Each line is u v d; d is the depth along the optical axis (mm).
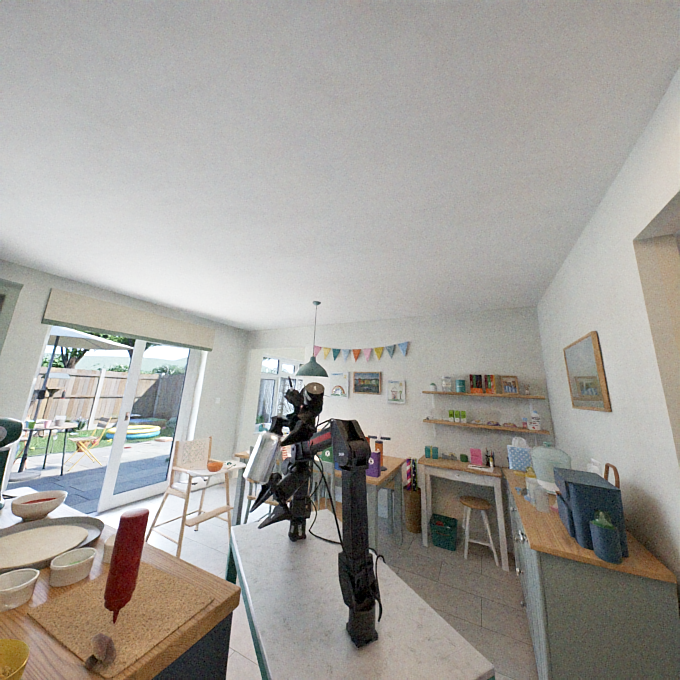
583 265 1698
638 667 997
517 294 2693
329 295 2921
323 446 802
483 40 818
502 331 3080
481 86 933
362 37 820
